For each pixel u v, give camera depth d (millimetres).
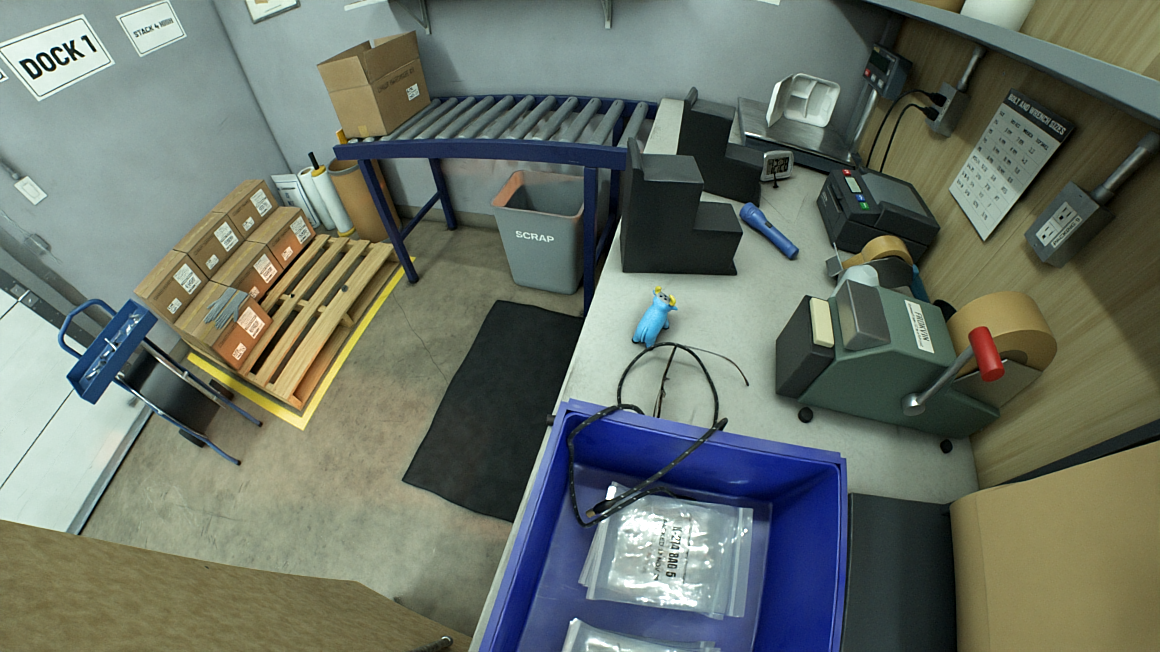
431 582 1106
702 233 634
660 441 375
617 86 1339
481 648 245
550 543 442
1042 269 366
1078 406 278
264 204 1826
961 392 409
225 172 1692
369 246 1988
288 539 1145
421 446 1399
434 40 1317
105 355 821
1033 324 291
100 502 1083
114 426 1203
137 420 1338
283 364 1641
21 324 745
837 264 681
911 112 765
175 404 974
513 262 1768
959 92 524
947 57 576
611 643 334
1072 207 285
